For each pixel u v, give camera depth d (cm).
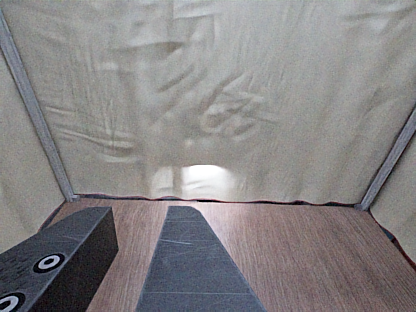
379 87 59.7
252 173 74.3
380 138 67.7
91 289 8.5
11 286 6.2
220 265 6.9
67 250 7.5
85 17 50.9
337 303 53.7
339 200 82.4
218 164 73.2
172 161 73.7
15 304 5.6
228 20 51.2
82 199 79.7
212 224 72.5
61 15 50.9
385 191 73.5
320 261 62.9
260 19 50.6
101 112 63.3
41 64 57.3
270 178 77.0
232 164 72.1
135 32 52.4
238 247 65.7
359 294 55.7
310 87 59.5
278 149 70.6
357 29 52.6
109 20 51.5
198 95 60.8
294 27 52.0
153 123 65.7
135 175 76.4
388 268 62.0
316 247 66.8
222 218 74.9
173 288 6.1
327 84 59.0
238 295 5.9
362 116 63.7
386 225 72.9
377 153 70.7
